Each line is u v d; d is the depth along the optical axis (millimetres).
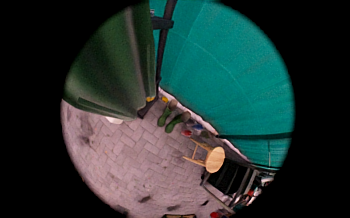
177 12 153
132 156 648
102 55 62
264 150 556
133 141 705
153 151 754
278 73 105
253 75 226
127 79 155
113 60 86
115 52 74
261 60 145
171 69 553
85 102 64
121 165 561
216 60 304
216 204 709
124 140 666
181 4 104
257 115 392
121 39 59
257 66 180
